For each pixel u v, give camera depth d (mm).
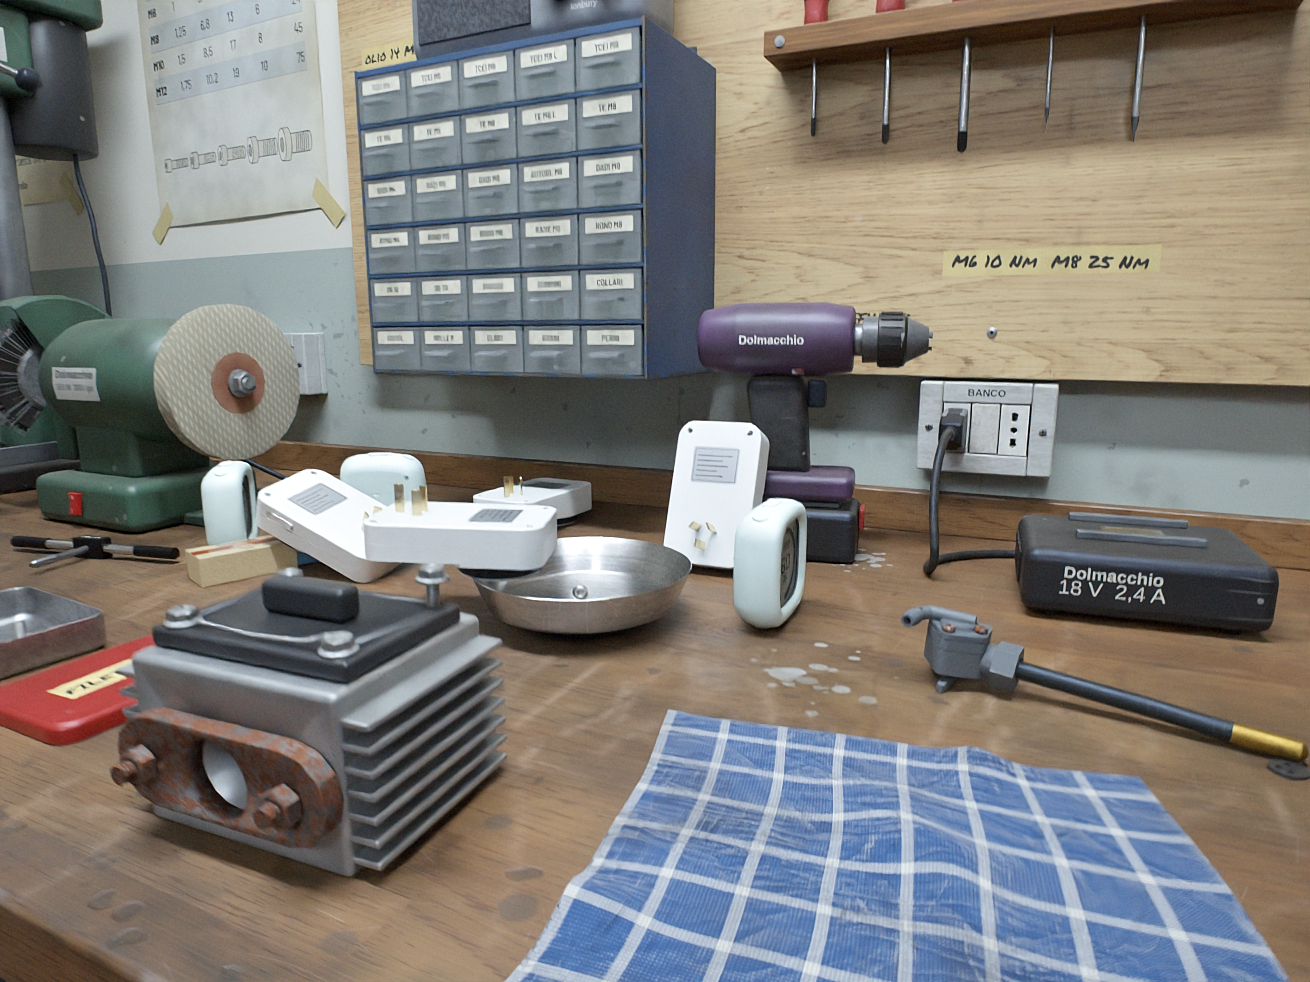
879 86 724
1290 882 287
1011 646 440
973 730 403
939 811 328
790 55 710
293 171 1074
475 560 520
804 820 328
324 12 1009
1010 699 436
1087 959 253
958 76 696
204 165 1144
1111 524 610
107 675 444
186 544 759
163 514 812
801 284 787
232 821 297
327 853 295
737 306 690
